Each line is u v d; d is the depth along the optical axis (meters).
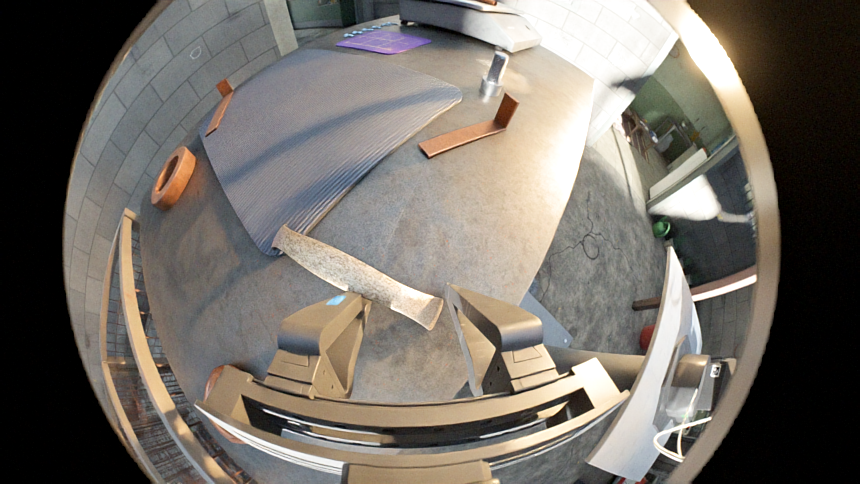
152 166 0.451
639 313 0.960
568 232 1.107
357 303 0.107
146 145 0.334
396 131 0.191
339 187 0.168
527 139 0.209
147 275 0.118
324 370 0.064
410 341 0.138
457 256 0.160
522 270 0.159
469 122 0.209
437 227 0.166
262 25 0.519
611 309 0.965
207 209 0.158
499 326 0.070
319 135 0.187
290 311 0.138
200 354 0.110
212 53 0.395
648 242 1.166
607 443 0.109
